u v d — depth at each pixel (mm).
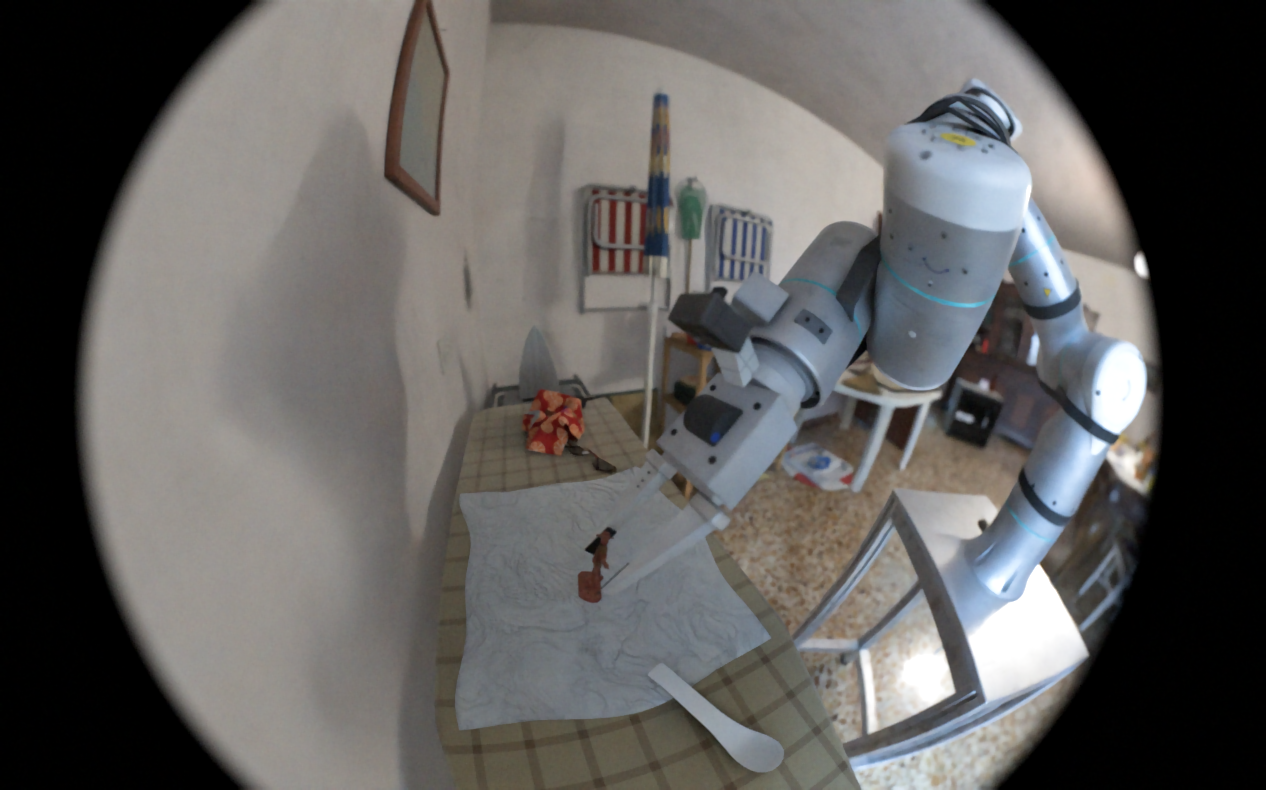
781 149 1391
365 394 269
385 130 232
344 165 173
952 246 89
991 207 56
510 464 511
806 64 830
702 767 115
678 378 1797
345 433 220
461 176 761
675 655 216
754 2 498
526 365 760
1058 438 125
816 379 193
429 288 530
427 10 163
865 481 1672
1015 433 1707
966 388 1874
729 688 179
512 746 129
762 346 221
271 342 123
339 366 218
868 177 1675
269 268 111
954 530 318
